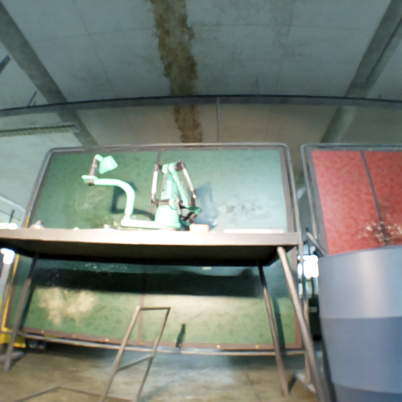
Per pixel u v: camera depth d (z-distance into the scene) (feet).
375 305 2.368
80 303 5.000
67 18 7.202
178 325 4.750
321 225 5.517
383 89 9.678
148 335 4.681
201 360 6.510
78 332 4.731
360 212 5.568
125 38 8.060
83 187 6.238
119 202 6.003
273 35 7.861
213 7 6.981
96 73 9.460
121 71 9.407
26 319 4.858
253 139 13.546
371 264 2.552
